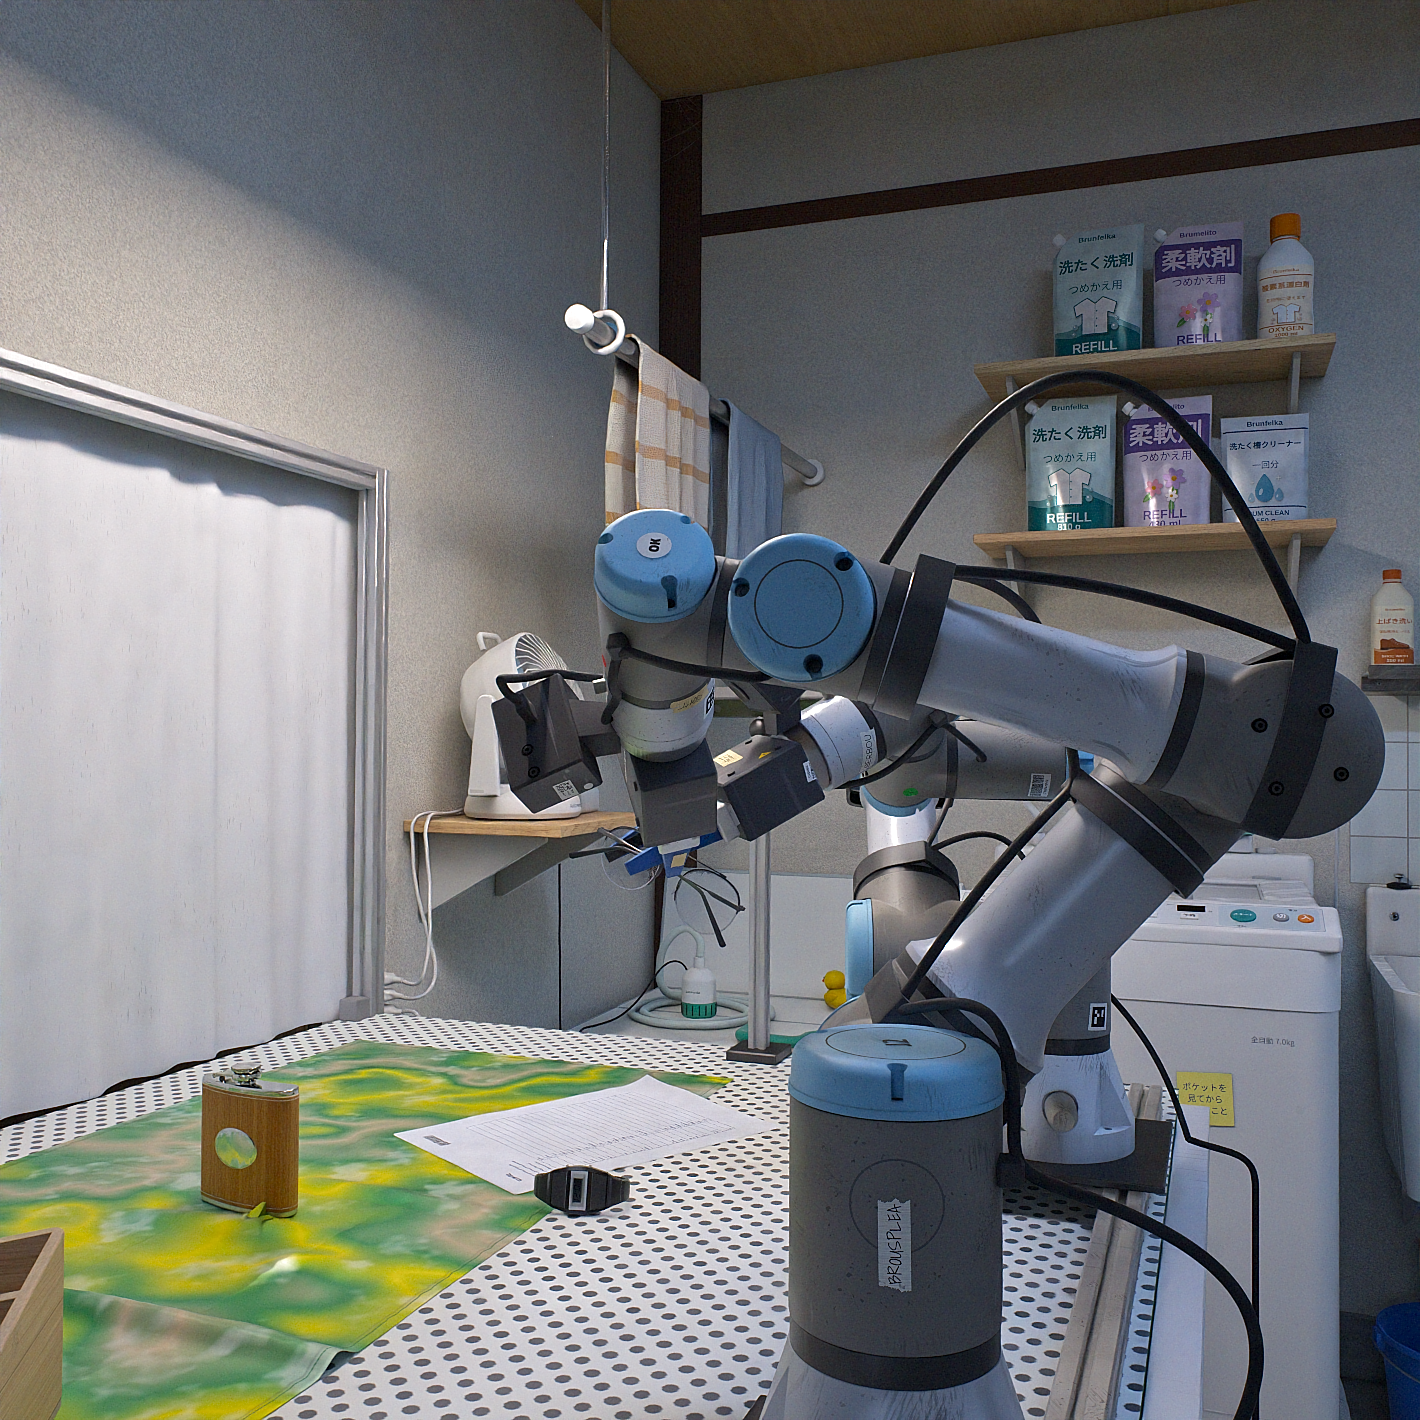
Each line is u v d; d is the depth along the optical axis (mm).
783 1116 1308
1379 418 2497
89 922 1356
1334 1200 1899
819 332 2875
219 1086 1047
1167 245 2502
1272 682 555
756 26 2690
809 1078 551
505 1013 2348
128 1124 1264
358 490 1797
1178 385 2597
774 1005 2725
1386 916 2436
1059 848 666
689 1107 1332
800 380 2888
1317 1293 1889
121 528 1408
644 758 790
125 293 1525
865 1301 530
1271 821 554
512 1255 957
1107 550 2598
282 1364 785
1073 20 2659
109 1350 805
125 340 1525
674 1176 1130
